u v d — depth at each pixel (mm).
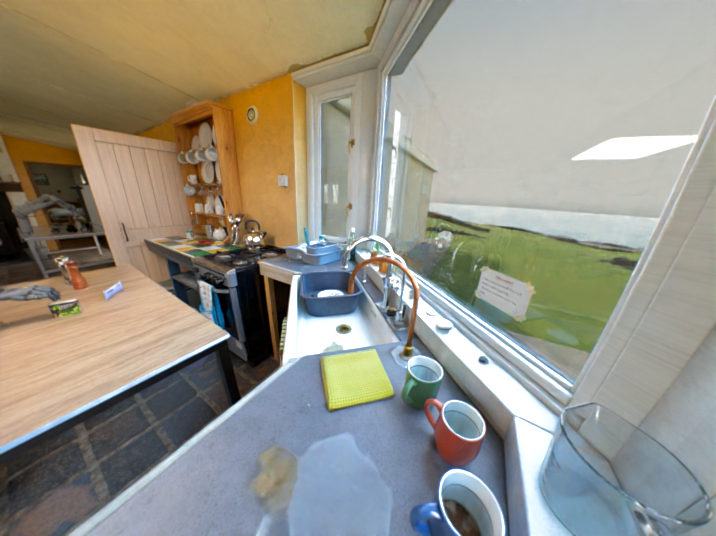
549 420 364
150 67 1412
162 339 806
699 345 226
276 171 1668
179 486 307
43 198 3122
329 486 322
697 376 221
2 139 3536
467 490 283
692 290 231
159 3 934
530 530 231
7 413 489
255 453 360
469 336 595
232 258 1526
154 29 1086
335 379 519
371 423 425
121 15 1009
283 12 939
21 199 3635
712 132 218
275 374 533
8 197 3514
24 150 3761
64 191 6358
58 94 1892
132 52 1274
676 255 249
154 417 1202
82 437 1061
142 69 1440
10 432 450
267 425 409
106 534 252
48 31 1136
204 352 803
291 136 1502
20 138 3671
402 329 757
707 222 219
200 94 1721
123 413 1207
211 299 1420
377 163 1317
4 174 3431
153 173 1988
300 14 942
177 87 1640
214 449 361
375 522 284
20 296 791
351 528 277
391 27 926
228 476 325
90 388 578
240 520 278
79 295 1091
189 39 1141
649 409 264
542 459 303
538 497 260
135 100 1907
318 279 1260
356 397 475
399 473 343
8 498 808
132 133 2872
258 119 1622
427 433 409
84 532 251
